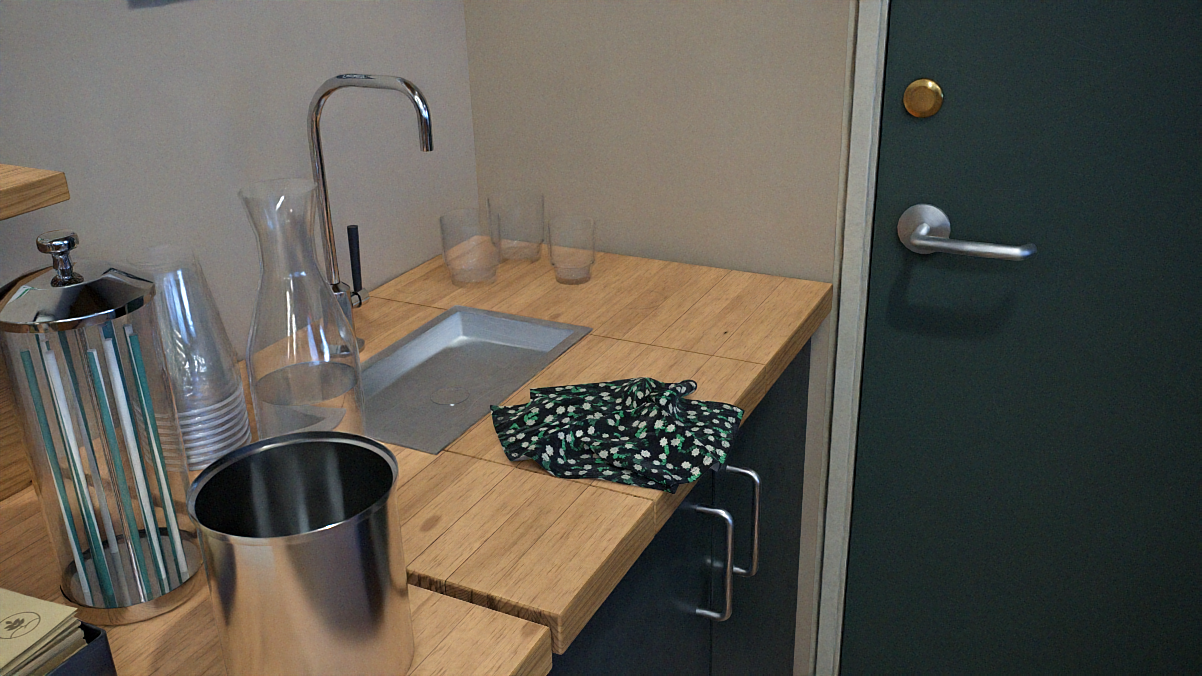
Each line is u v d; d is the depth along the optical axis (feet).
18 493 3.163
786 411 4.467
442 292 4.592
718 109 4.580
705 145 4.668
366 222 4.559
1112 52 3.841
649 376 3.775
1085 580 4.622
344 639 2.178
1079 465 4.449
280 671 2.172
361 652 2.215
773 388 4.233
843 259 4.530
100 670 2.304
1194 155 3.844
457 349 4.295
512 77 4.975
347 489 2.463
